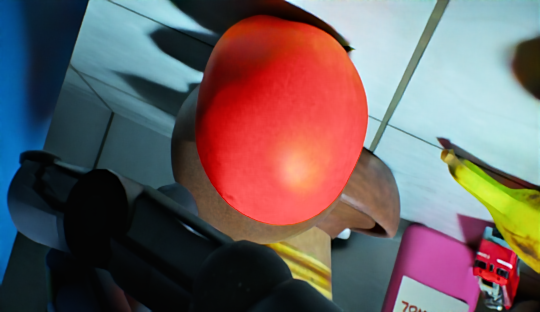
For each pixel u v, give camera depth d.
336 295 0.628
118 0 0.324
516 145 0.274
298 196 0.238
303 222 0.295
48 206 0.141
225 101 0.235
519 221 0.304
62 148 0.647
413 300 0.493
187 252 0.130
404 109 0.293
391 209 0.380
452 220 0.450
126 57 0.423
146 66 0.422
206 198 0.298
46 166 0.147
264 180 0.235
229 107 0.234
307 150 0.232
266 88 0.230
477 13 0.193
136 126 0.648
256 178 0.236
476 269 0.404
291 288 0.121
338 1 0.225
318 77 0.232
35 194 0.143
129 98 0.546
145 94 0.504
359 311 0.626
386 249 0.632
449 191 0.385
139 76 0.457
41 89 0.203
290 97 0.229
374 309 0.626
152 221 0.134
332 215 0.386
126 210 0.134
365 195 0.365
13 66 0.191
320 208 0.249
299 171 0.234
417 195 0.428
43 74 0.202
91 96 0.618
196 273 0.128
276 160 0.232
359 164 0.365
